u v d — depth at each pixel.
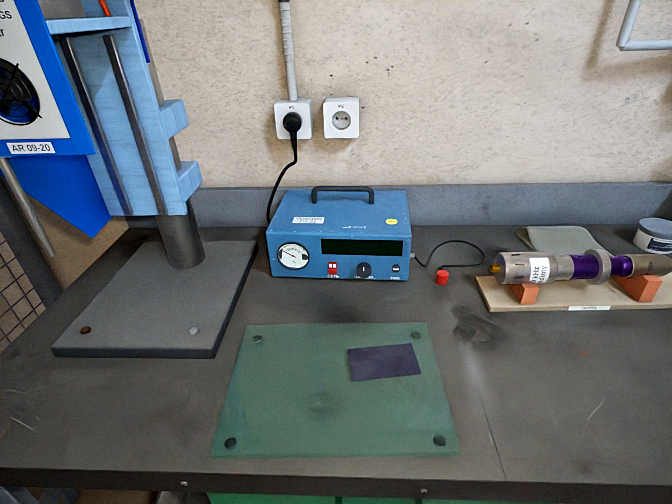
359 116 0.820
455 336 0.620
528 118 0.808
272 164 0.887
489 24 0.719
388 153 0.861
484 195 0.881
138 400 0.537
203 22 0.737
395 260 0.712
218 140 0.862
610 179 0.872
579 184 0.864
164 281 0.730
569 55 0.741
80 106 0.550
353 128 0.790
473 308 0.675
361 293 0.720
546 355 0.581
